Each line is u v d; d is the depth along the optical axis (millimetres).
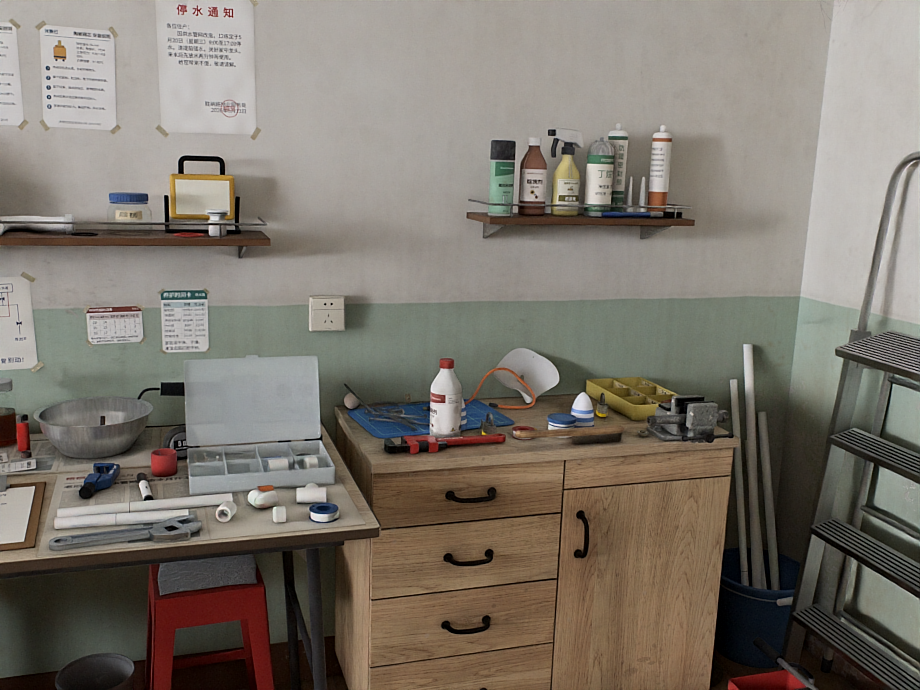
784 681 2385
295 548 1644
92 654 2184
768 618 2537
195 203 2055
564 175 2256
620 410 2332
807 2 2483
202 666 2363
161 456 1832
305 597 2412
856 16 2429
